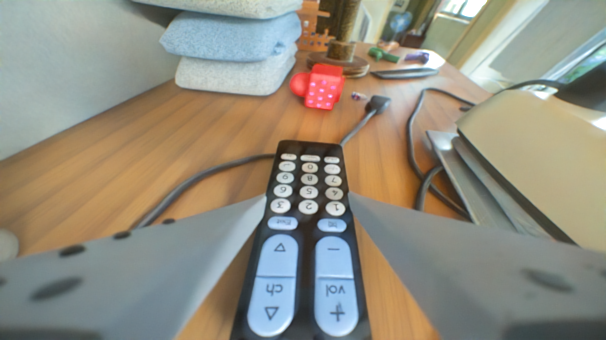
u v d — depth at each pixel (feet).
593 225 0.288
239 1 0.463
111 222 0.335
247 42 0.571
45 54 0.441
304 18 1.189
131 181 0.401
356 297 0.232
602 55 12.449
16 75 0.408
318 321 0.210
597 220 0.285
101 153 0.450
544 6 5.033
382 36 14.672
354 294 0.232
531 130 0.382
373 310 0.282
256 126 0.601
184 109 0.629
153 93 0.684
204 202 0.383
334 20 0.926
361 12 6.014
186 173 0.433
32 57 0.423
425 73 1.188
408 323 0.275
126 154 0.456
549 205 0.335
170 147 0.490
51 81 0.461
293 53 1.142
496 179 0.419
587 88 0.378
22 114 0.428
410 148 0.576
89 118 0.541
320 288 0.232
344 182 0.370
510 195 0.387
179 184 0.390
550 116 0.366
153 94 0.679
